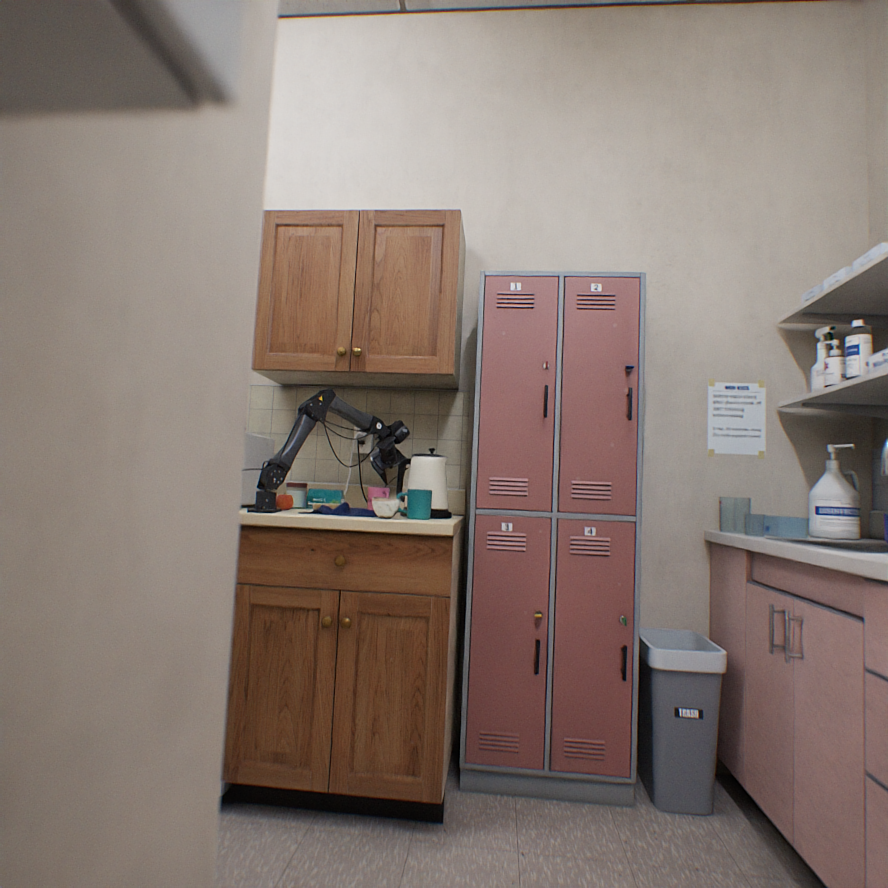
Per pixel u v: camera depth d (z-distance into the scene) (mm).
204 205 567
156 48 269
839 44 2359
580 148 2424
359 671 1740
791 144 2342
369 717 1719
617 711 1919
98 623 437
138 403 476
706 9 2425
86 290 411
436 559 1740
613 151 2410
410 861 1571
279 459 1884
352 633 1744
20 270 354
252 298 683
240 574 1792
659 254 2354
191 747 581
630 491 1976
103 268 428
